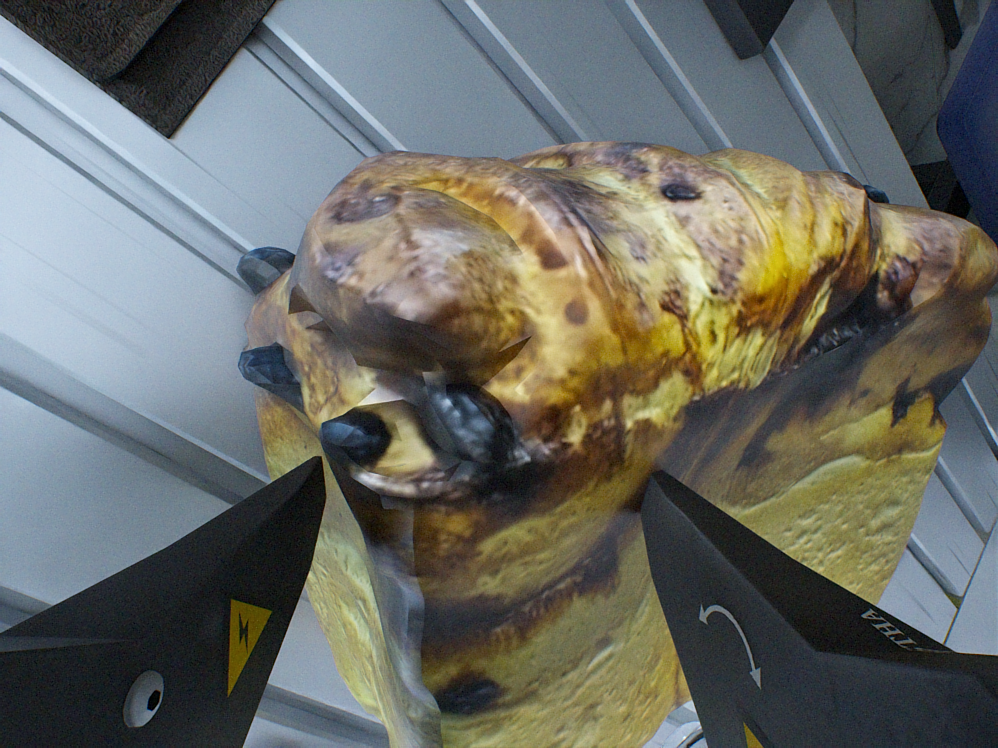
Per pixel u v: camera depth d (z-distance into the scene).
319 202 0.175
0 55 0.136
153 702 0.070
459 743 0.114
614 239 0.104
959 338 0.168
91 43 0.137
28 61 0.138
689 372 0.110
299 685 0.190
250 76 0.162
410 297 0.084
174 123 0.151
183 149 0.156
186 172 0.157
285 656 0.187
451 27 0.188
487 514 0.095
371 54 0.177
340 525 0.150
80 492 0.154
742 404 0.125
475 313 0.088
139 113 0.147
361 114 0.179
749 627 0.084
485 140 0.199
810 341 0.131
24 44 0.137
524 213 0.101
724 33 0.244
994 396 0.417
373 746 0.208
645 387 0.105
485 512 0.095
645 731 0.153
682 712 0.306
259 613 0.097
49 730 0.057
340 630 0.164
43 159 0.142
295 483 0.110
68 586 0.155
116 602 0.076
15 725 0.053
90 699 0.062
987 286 0.157
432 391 0.093
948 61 1.710
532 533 0.104
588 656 0.130
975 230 0.154
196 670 0.081
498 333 0.092
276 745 0.189
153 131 0.152
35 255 0.143
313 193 0.174
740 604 0.086
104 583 0.079
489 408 0.094
